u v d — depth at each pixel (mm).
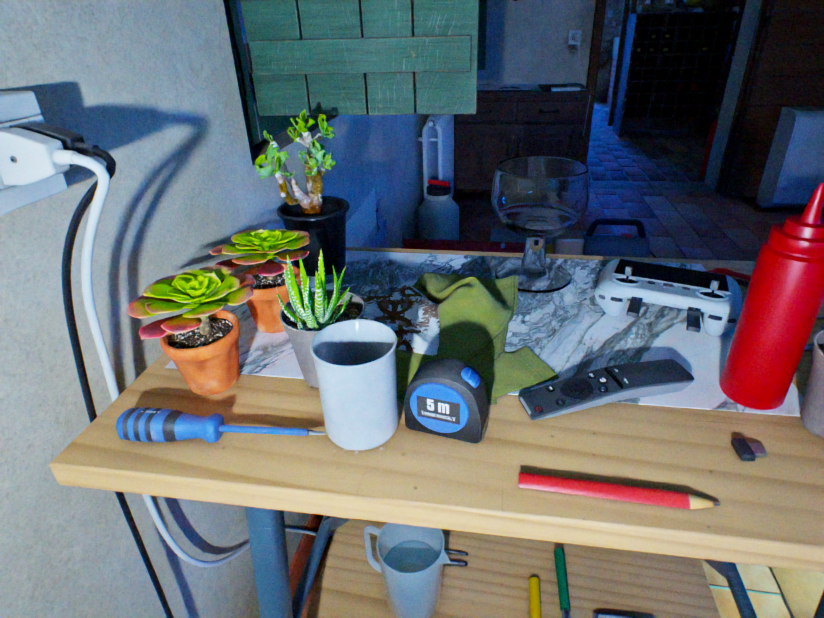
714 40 4783
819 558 366
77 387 533
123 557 613
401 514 411
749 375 474
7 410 457
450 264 789
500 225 3167
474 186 3485
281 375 552
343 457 448
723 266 762
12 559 469
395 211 2085
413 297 651
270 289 586
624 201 3509
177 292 487
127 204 591
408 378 532
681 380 499
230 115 801
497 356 568
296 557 1158
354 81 833
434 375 440
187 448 463
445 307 618
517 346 589
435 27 783
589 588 922
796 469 424
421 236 2404
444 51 786
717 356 562
